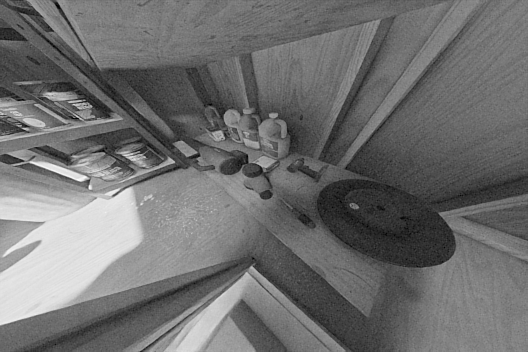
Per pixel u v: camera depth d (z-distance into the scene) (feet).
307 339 0.785
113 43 0.795
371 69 1.253
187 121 3.739
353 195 1.362
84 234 1.927
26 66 1.869
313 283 1.295
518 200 1.054
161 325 0.257
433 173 1.508
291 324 0.837
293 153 2.420
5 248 1.839
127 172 2.522
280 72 1.884
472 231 1.479
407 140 1.454
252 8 0.532
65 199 2.163
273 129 1.867
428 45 0.842
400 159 1.636
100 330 0.212
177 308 0.311
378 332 1.030
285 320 0.852
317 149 2.141
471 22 0.818
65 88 1.792
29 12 0.871
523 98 0.875
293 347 0.766
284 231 1.240
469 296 1.149
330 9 0.604
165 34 0.726
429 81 1.079
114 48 0.895
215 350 0.617
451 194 1.535
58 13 0.561
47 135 1.583
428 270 1.311
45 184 1.978
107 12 0.468
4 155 1.753
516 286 1.177
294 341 0.783
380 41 1.067
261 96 2.469
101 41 0.744
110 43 0.790
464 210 1.355
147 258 1.595
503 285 1.188
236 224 1.877
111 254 1.665
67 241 1.856
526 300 1.106
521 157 1.041
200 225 1.906
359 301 0.835
